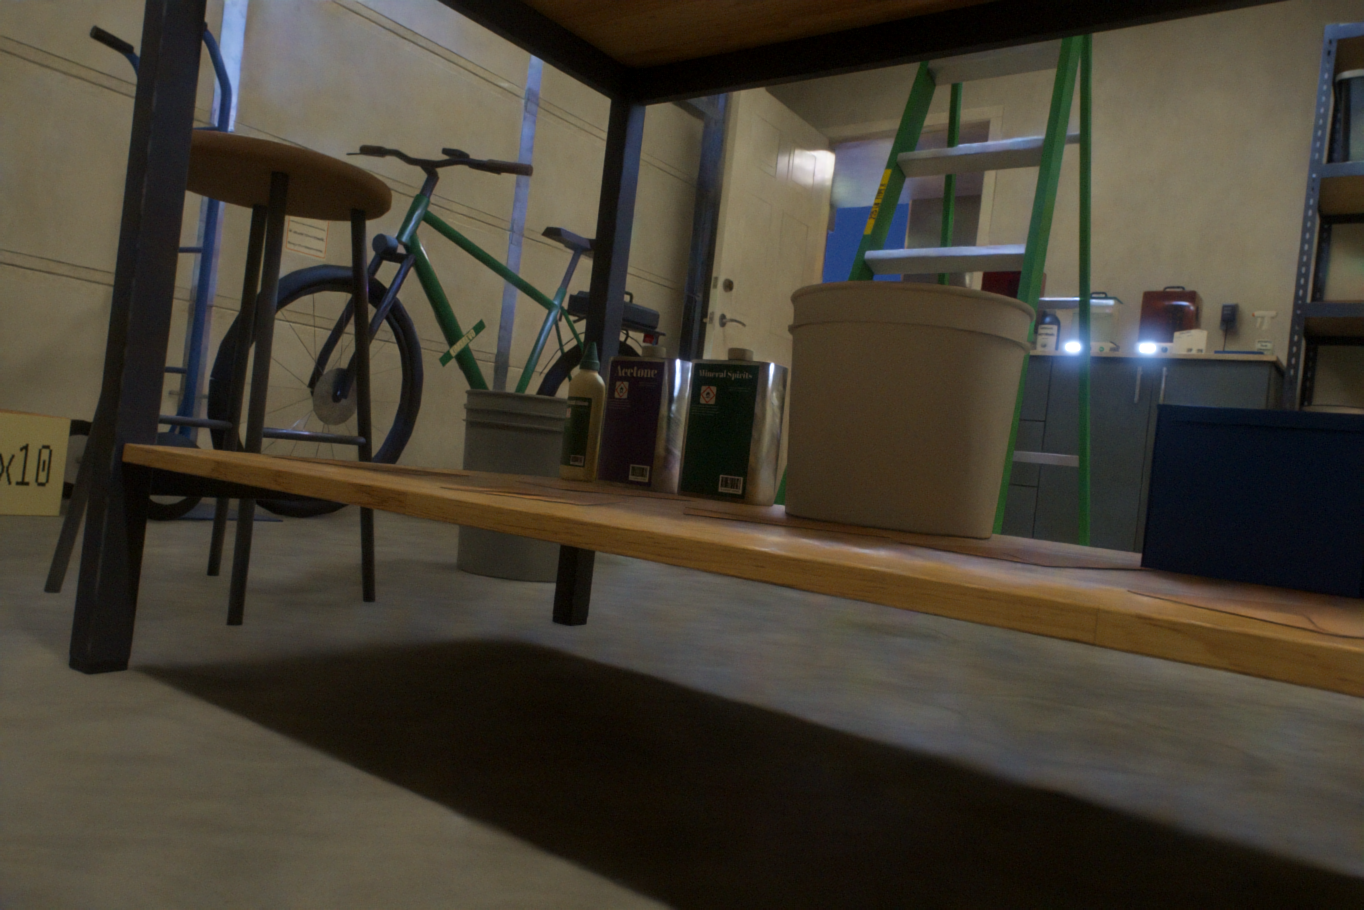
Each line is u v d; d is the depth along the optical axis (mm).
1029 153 2461
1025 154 2469
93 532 947
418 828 658
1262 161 4024
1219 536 736
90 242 2746
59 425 2104
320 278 2526
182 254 2947
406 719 904
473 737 871
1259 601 549
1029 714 1229
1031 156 2469
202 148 1248
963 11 1192
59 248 2687
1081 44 2572
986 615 449
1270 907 694
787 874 650
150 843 593
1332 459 699
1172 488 757
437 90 3633
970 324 918
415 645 1223
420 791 726
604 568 2283
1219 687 1602
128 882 542
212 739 791
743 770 864
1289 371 3373
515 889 584
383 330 3533
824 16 1256
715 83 1403
